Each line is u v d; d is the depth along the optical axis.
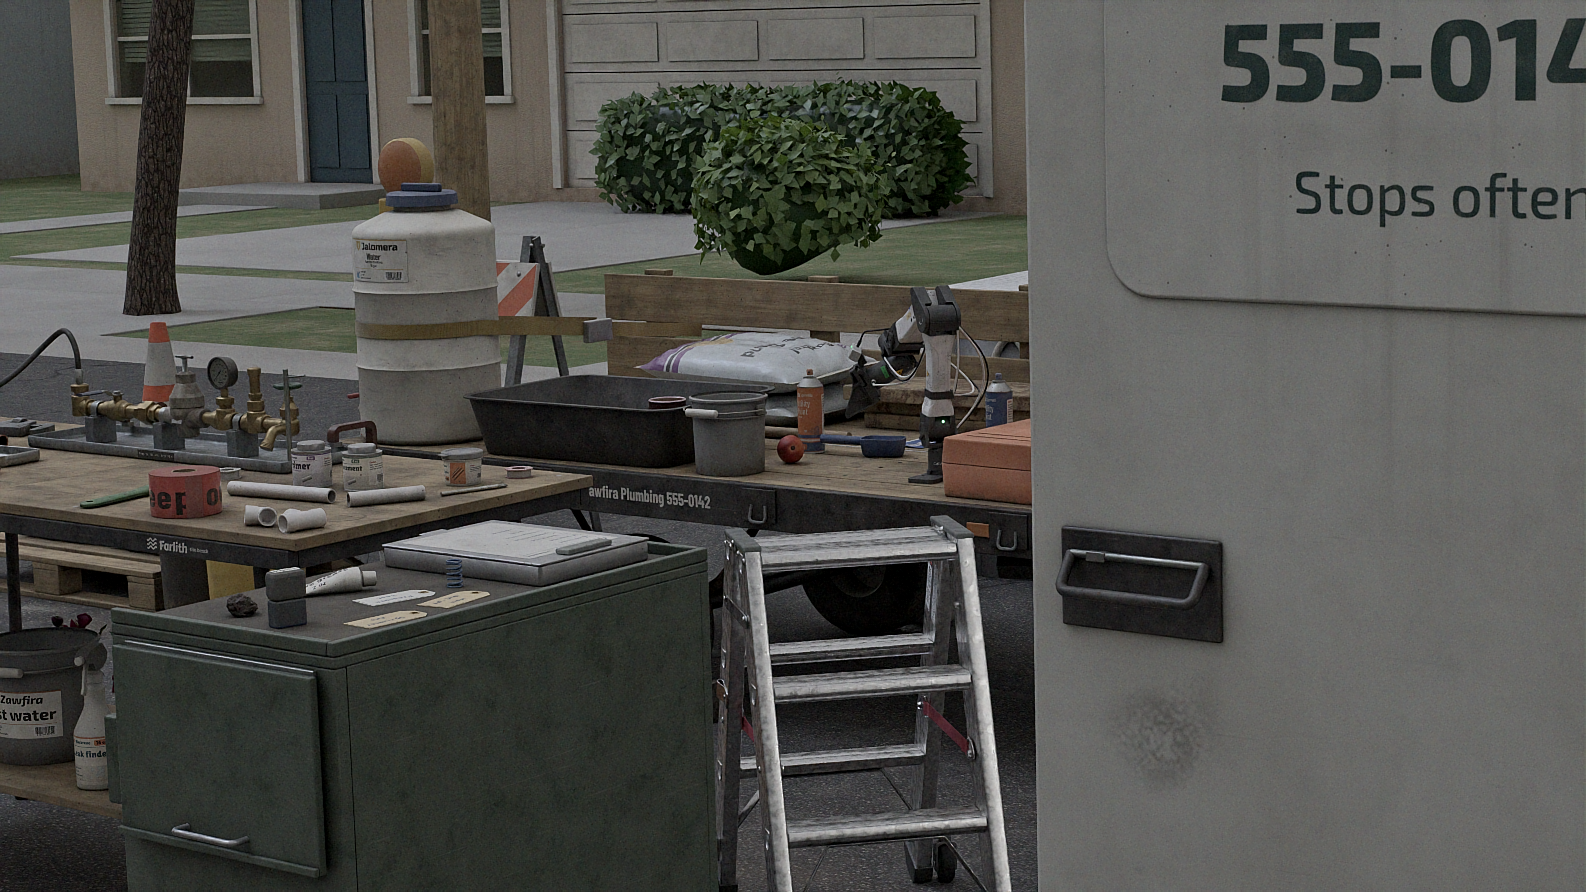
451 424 7.704
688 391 7.681
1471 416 2.649
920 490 6.788
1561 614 2.622
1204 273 2.791
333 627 4.053
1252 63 2.730
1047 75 2.873
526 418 7.404
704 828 4.524
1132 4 2.799
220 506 5.263
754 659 5.231
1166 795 2.900
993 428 6.793
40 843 6.306
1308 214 2.716
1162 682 2.886
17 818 6.510
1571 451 2.596
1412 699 2.723
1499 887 2.694
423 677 4.013
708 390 7.644
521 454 7.457
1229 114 2.752
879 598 8.069
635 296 8.619
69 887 5.979
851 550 5.313
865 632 8.118
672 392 7.711
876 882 5.859
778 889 5.144
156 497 5.220
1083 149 2.860
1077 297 2.886
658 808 4.433
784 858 5.158
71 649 5.868
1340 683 2.766
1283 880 2.832
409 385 7.676
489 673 4.117
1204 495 2.829
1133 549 2.879
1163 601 2.827
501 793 4.154
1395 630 2.724
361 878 3.945
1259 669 2.817
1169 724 2.887
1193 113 2.775
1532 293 2.593
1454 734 2.702
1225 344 2.793
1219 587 2.826
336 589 4.279
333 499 5.340
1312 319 2.733
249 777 3.979
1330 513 2.749
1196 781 2.877
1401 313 2.678
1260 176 2.741
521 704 4.174
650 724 4.404
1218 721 2.853
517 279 8.802
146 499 5.433
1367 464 2.719
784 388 7.790
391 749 3.974
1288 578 2.785
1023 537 6.486
